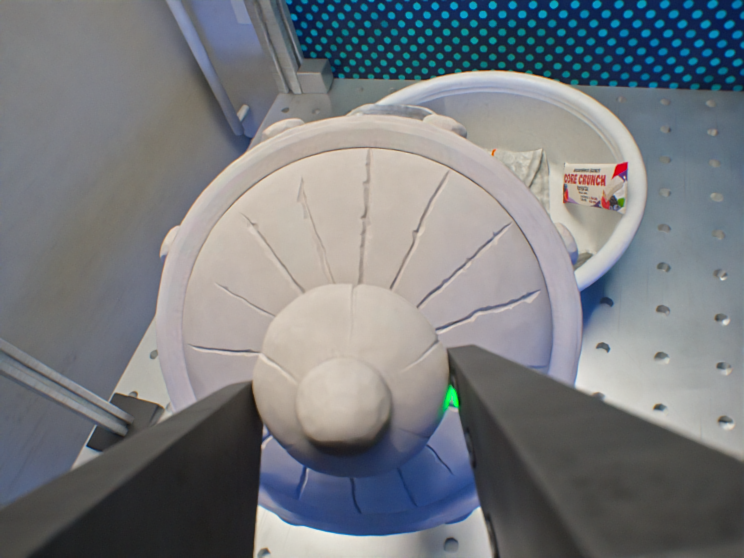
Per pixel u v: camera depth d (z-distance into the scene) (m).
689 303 0.502
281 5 0.704
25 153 0.733
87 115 0.817
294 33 0.746
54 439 0.858
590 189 0.498
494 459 0.074
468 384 0.091
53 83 0.754
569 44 0.650
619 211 0.453
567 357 0.176
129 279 0.958
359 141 0.172
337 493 0.169
